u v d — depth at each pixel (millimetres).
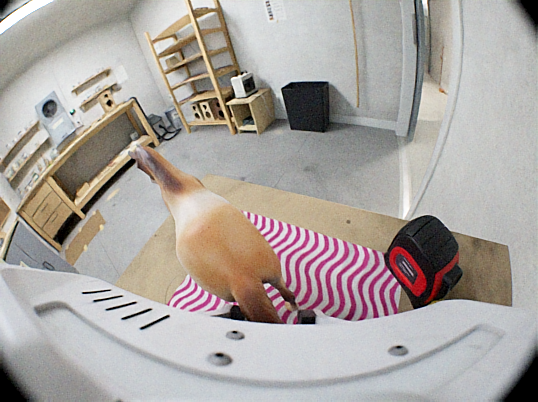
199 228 97
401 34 924
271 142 1883
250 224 105
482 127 198
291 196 273
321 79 1655
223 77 2187
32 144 1212
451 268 90
